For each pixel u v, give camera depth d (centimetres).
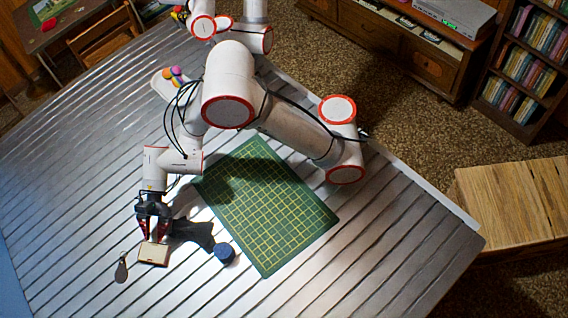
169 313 104.2
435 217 111.8
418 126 229.4
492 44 189.0
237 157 129.9
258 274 107.7
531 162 170.0
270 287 105.3
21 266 113.7
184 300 105.7
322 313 100.1
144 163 107.5
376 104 241.4
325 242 111.3
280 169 125.8
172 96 147.6
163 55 164.3
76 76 288.7
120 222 120.5
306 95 142.8
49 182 132.2
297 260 109.0
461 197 171.6
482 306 168.3
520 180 165.6
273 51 277.0
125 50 169.9
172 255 112.9
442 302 172.3
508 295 169.1
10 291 100.7
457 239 107.3
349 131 107.1
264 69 152.0
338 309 100.2
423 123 230.3
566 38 152.9
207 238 113.3
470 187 166.7
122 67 163.5
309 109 140.2
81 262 113.5
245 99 75.2
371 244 109.5
